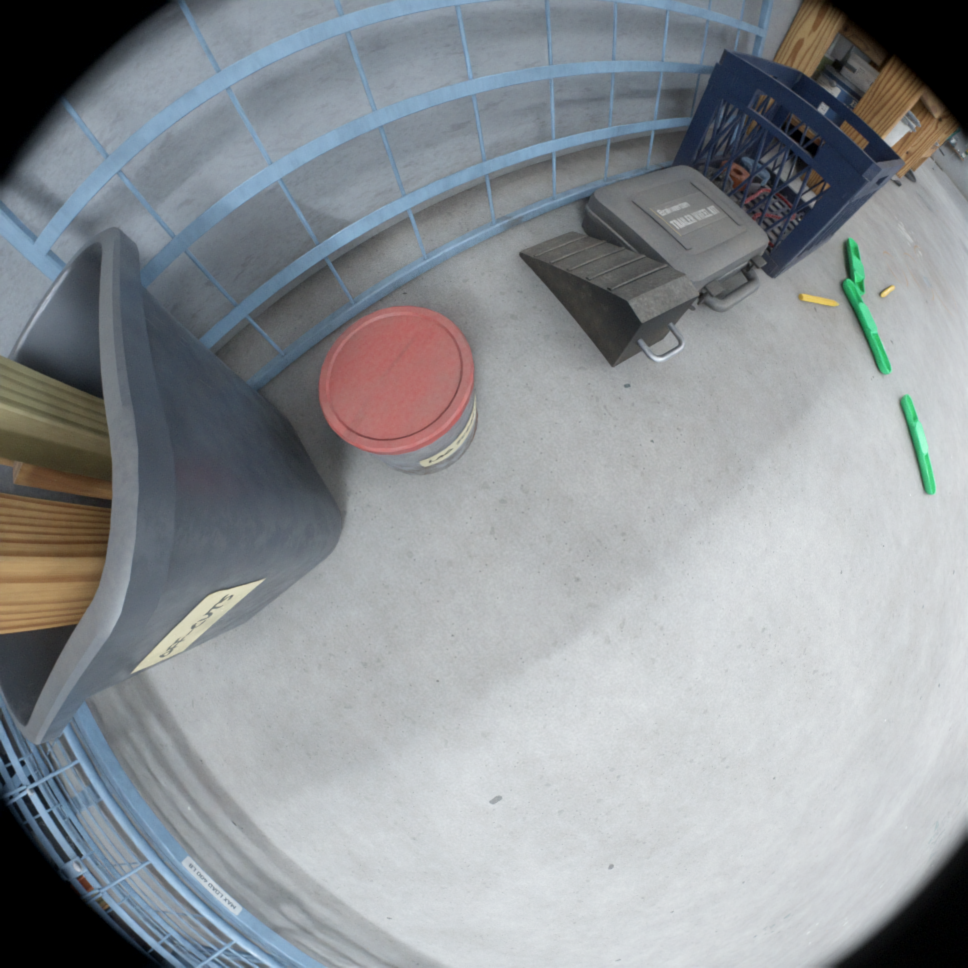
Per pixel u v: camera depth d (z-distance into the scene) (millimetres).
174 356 163
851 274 438
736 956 240
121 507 80
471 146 367
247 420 244
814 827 308
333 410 268
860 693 347
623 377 403
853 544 379
